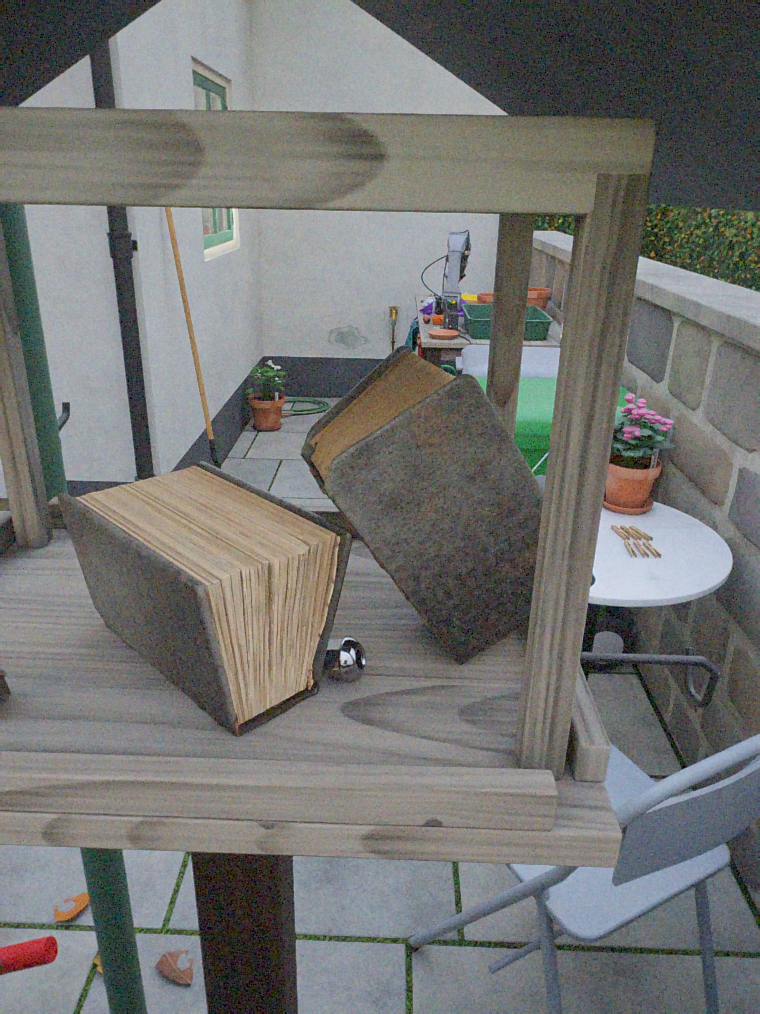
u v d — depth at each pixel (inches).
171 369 128.42
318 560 15.10
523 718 13.54
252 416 202.49
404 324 212.48
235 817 12.72
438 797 12.41
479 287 207.94
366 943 62.45
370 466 14.37
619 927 44.67
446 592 15.93
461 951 61.94
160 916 64.39
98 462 123.68
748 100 9.07
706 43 8.33
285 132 9.70
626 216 9.96
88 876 33.21
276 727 14.97
